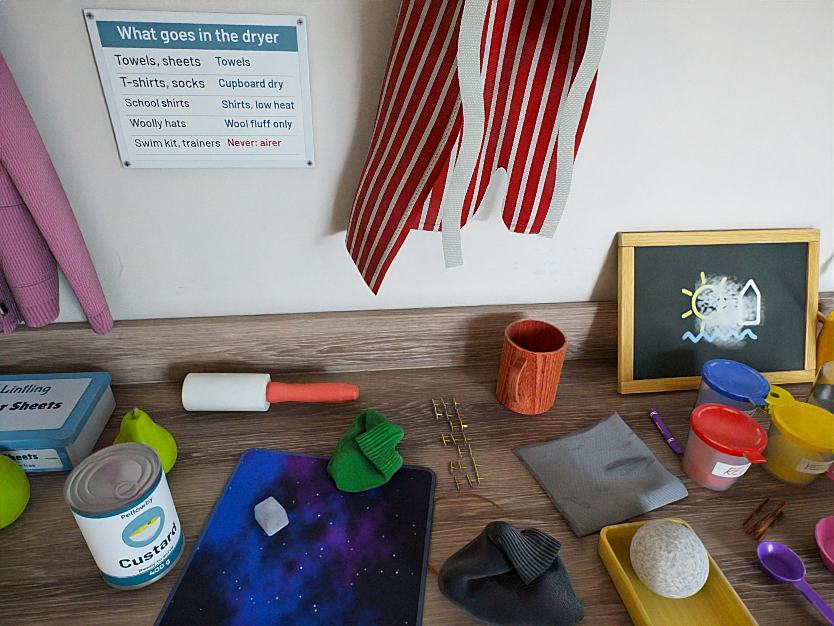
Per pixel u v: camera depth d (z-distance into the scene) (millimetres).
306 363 747
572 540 544
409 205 532
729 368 685
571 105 516
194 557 511
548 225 591
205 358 721
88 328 675
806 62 634
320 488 585
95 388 635
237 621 463
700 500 592
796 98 656
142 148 580
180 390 716
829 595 504
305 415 684
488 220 689
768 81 640
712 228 741
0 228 549
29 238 565
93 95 554
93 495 444
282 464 612
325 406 699
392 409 699
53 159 581
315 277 700
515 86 600
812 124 678
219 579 494
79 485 451
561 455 633
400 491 586
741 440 576
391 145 542
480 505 576
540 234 596
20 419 586
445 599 487
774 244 749
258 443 640
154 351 704
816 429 594
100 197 609
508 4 548
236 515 552
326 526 545
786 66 634
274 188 630
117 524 440
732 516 575
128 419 544
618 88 621
